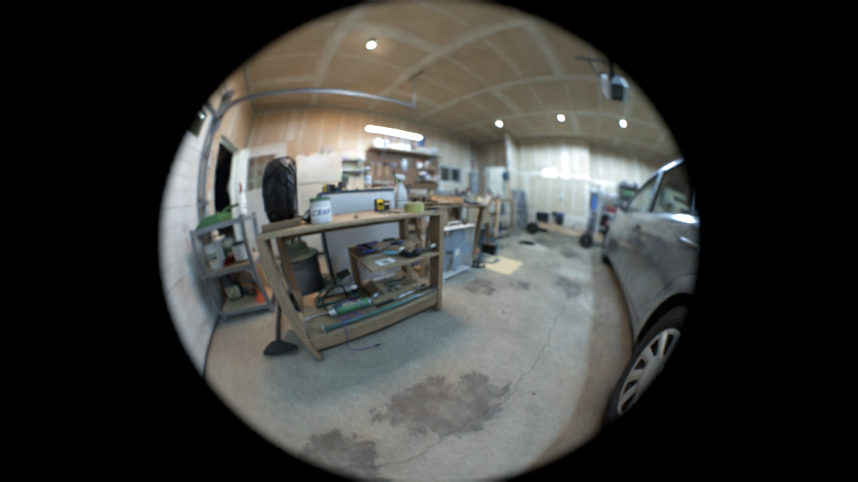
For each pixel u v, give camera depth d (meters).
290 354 0.540
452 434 0.252
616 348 0.369
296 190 0.644
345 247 1.169
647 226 0.403
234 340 0.383
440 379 0.563
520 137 3.649
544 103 1.622
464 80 1.518
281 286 0.469
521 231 3.909
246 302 0.715
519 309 1.054
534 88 1.289
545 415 0.229
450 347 0.775
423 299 0.971
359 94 1.132
